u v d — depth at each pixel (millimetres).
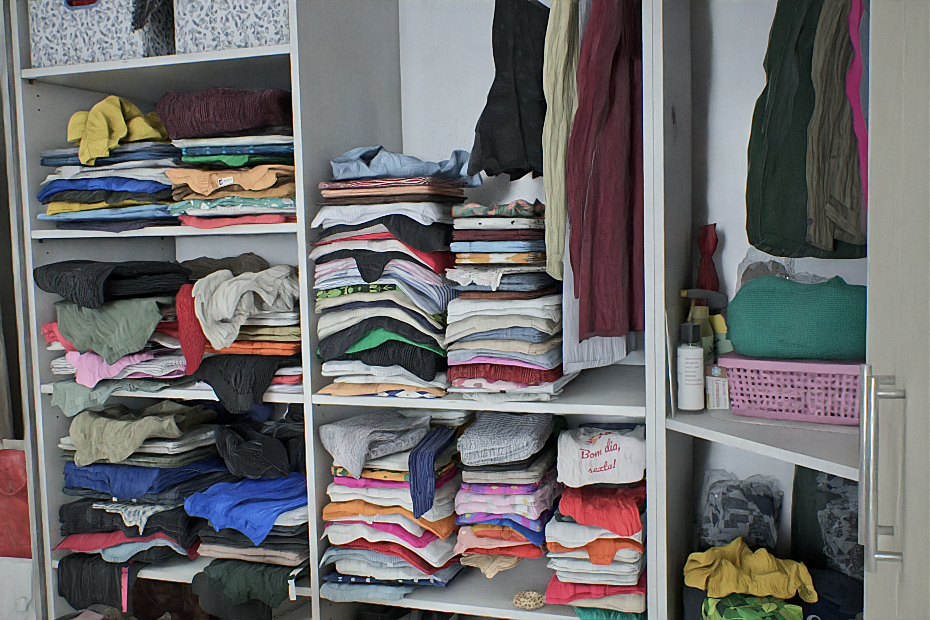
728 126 2183
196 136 2024
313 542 2002
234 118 1904
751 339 1718
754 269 2062
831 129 1661
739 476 2243
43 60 2136
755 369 1707
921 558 781
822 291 1651
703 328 1849
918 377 802
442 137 2405
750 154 1686
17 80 2144
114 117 2092
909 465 859
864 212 1691
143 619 2470
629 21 1914
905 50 898
